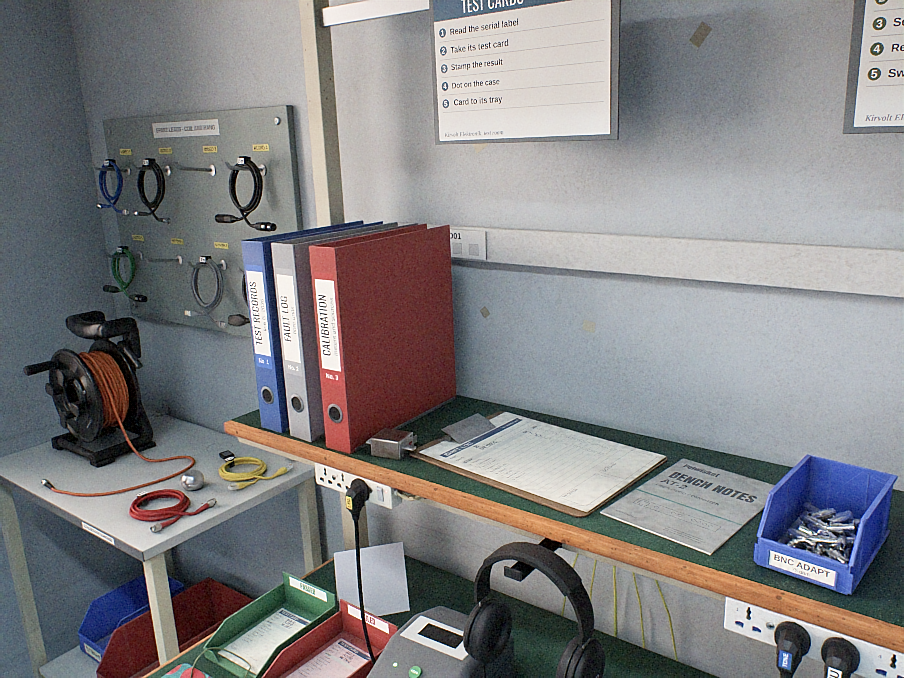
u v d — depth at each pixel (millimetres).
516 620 1355
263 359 1230
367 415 1176
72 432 1863
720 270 1080
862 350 1008
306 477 1719
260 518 1965
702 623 1249
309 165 1559
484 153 1296
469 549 1534
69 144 2010
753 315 1084
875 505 794
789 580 795
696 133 1074
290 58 1523
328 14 1296
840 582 767
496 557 926
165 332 2037
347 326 1115
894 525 894
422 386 1288
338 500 1753
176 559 2292
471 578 1549
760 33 995
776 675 1190
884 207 954
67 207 2027
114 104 1937
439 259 1285
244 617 1347
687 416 1181
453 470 1080
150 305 2018
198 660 1281
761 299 1072
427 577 1497
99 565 2231
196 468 1751
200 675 1241
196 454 1830
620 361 1230
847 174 971
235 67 1628
